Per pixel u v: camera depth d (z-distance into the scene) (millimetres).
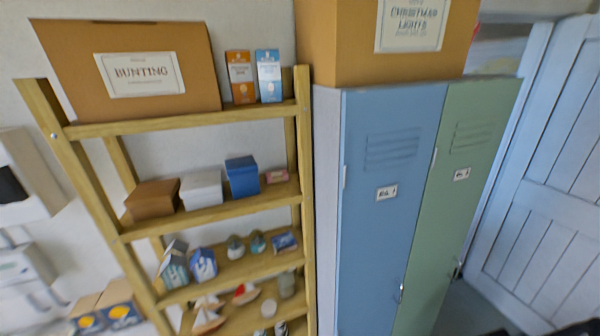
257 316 954
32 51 544
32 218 609
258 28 682
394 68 501
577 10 1080
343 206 551
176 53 473
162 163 746
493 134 634
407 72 516
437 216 706
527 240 1407
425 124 533
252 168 689
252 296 1009
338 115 474
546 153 1248
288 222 1029
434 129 549
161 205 630
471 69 5440
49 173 642
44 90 424
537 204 1317
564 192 1204
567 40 1092
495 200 1538
